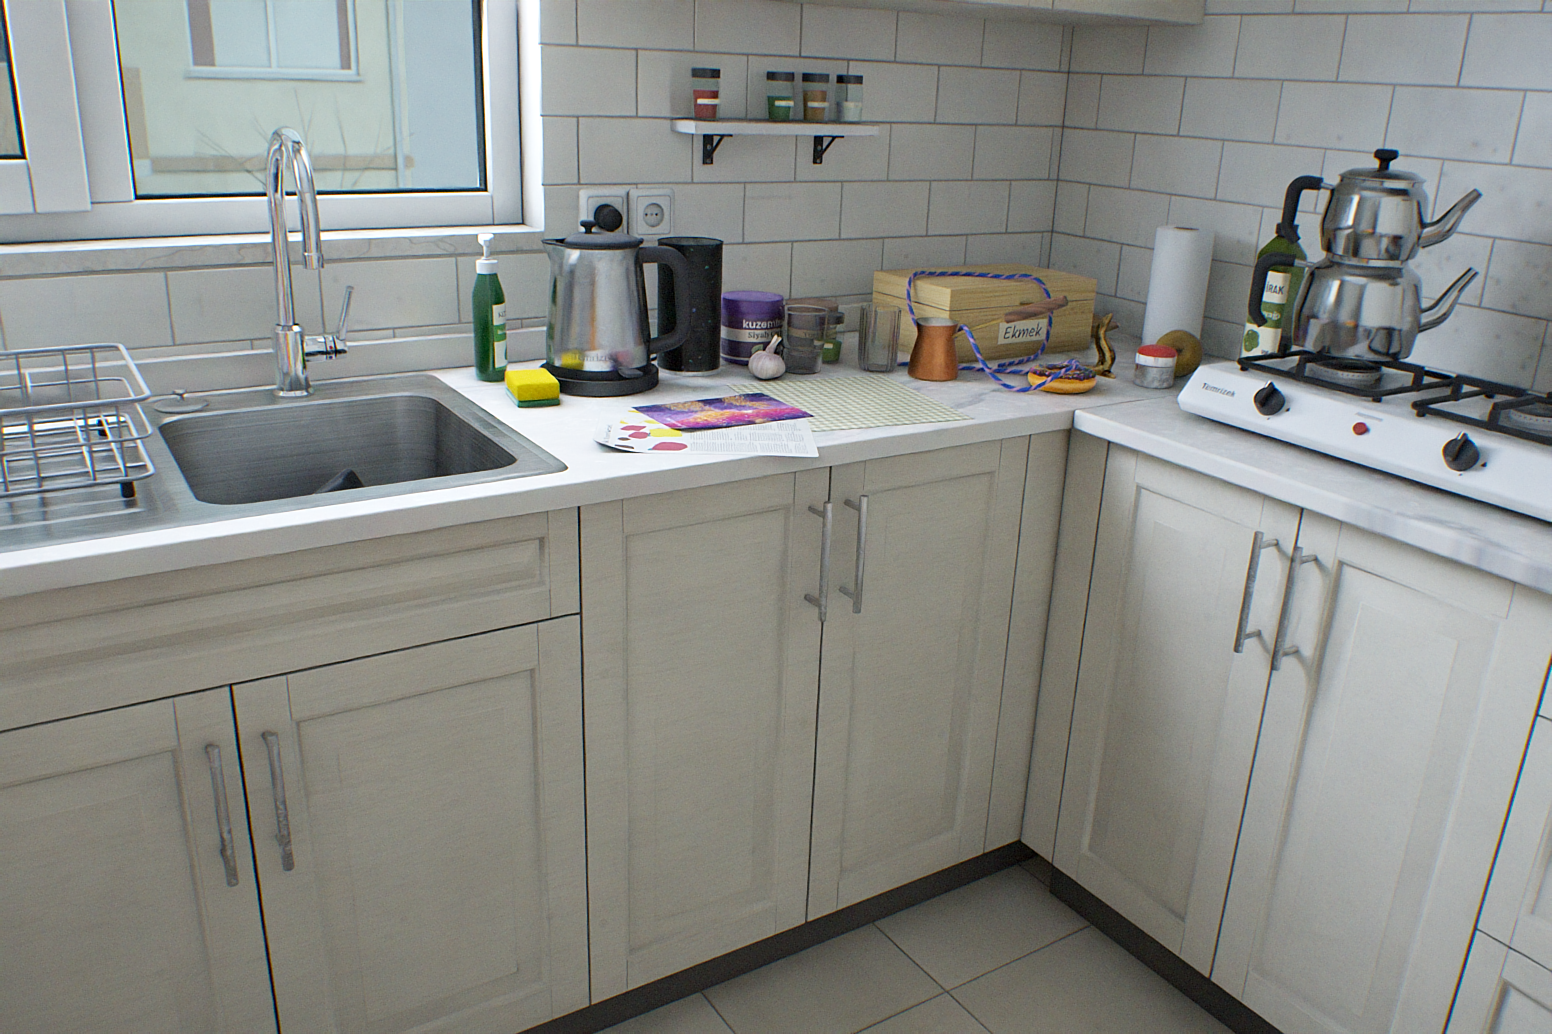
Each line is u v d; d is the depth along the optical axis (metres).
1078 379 1.864
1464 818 1.416
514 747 1.501
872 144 2.202
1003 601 1.899
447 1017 1.573
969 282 2.074
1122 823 1.895
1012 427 1.737
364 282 1.793
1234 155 2.114
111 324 1.627
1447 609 1.405
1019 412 1.762
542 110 1.858
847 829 1.877
